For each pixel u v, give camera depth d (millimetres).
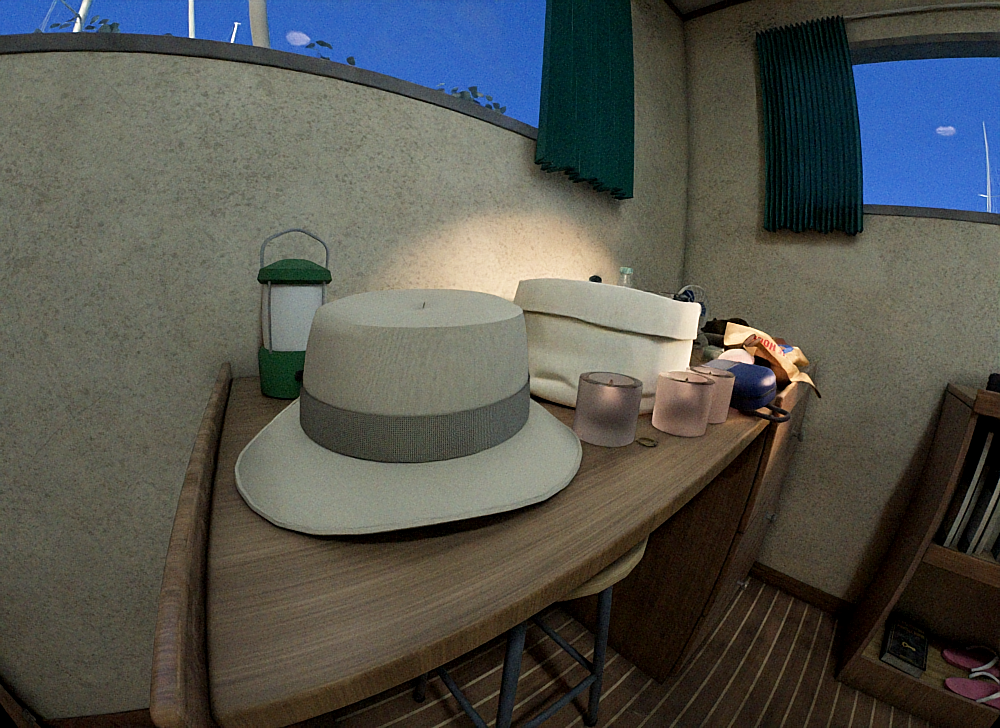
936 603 472
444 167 580
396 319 209
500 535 194
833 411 794
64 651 244
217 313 410
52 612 244
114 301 317
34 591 229
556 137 659
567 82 658
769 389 403
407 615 131
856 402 741
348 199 495
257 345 453
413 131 531
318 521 173
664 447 326
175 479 393
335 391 207
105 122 256
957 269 499
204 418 243
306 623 116
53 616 244
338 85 440
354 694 98
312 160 448
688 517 613
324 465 202
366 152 494
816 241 806
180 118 320
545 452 264
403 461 212
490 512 190
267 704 77
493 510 192
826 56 639
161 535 380
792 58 715
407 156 536
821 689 496
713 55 939
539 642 779
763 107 820
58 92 200
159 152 315
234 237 406
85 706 244
